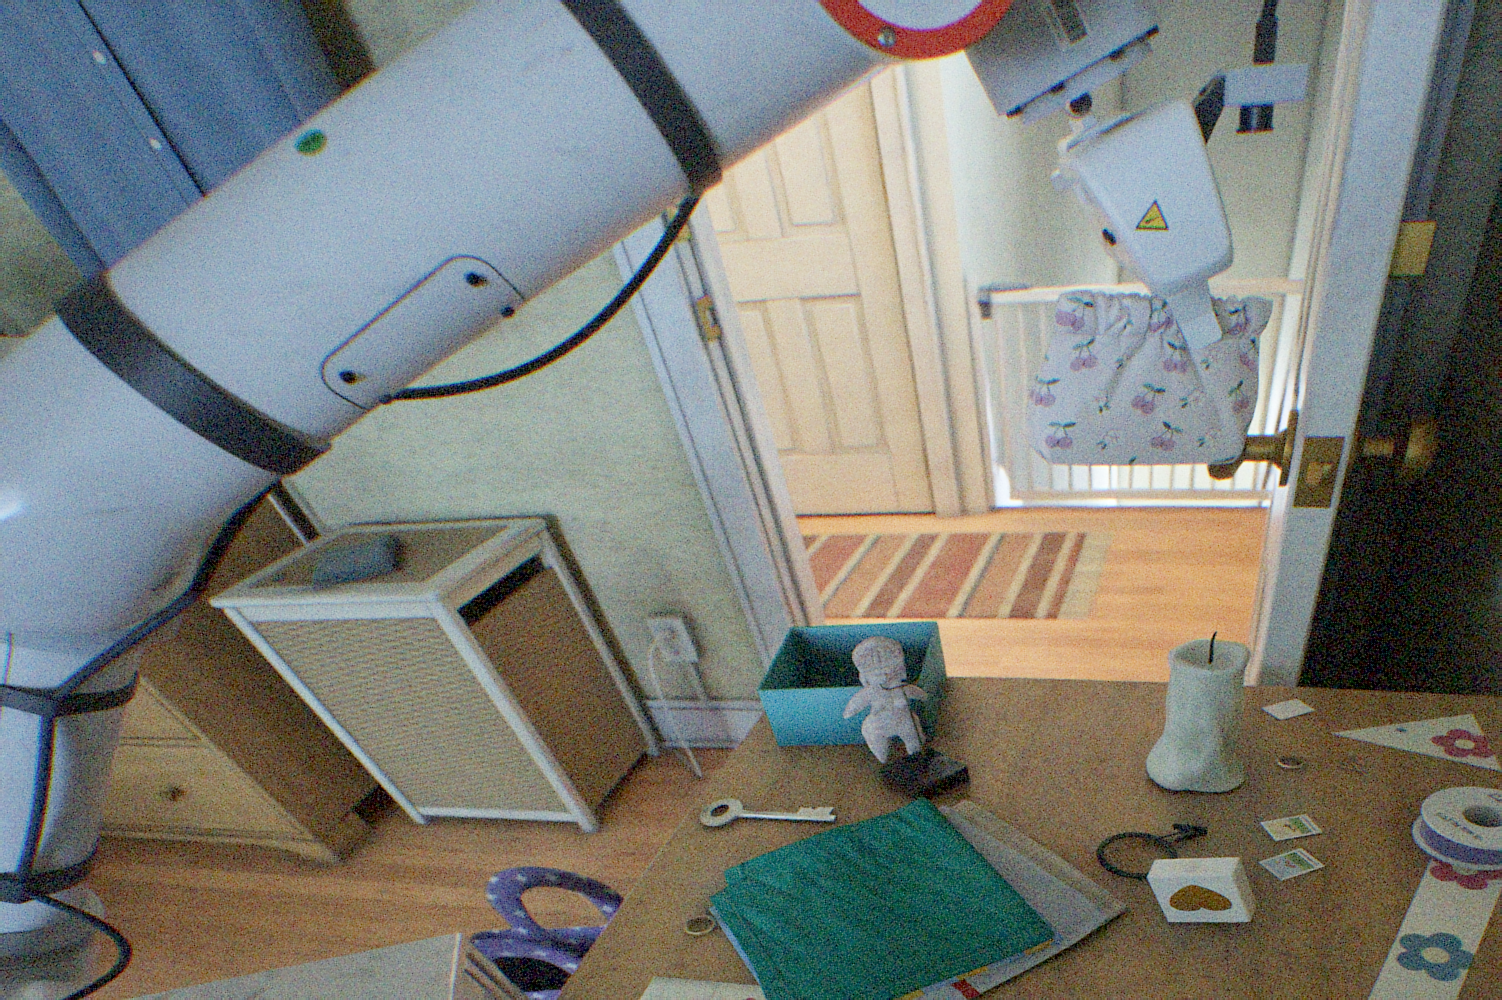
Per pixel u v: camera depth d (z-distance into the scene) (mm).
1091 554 2541
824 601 2437
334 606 1346
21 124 986
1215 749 561
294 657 1466
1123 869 550
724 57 257
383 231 260
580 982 515
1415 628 1166
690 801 1825
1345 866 538
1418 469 600
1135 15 345
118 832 1810
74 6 864
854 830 552
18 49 908
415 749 1639
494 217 268
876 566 2582
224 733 1504
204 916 1689
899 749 658
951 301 2282
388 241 262
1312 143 4033
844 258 2226
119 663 444
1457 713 645
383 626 1375
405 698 1518
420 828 1836
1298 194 4576
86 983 590
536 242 281
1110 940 509
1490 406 908
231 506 316
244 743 1542
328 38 961
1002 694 702
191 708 1442
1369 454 609
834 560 2639
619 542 1551
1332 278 486
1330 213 511
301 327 270
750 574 1552
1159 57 4161
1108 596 2347
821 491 2839
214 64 912
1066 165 367
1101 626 2228
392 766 1696
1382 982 473
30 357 260
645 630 1723
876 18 258
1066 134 3188
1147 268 379
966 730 670
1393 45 395
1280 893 526
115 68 911
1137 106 4349
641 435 1366
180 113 948
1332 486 592
